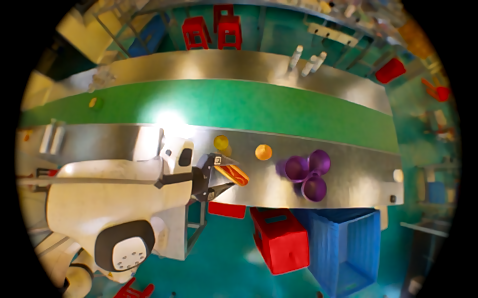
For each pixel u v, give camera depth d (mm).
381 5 1074
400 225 1119
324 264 647
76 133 558
